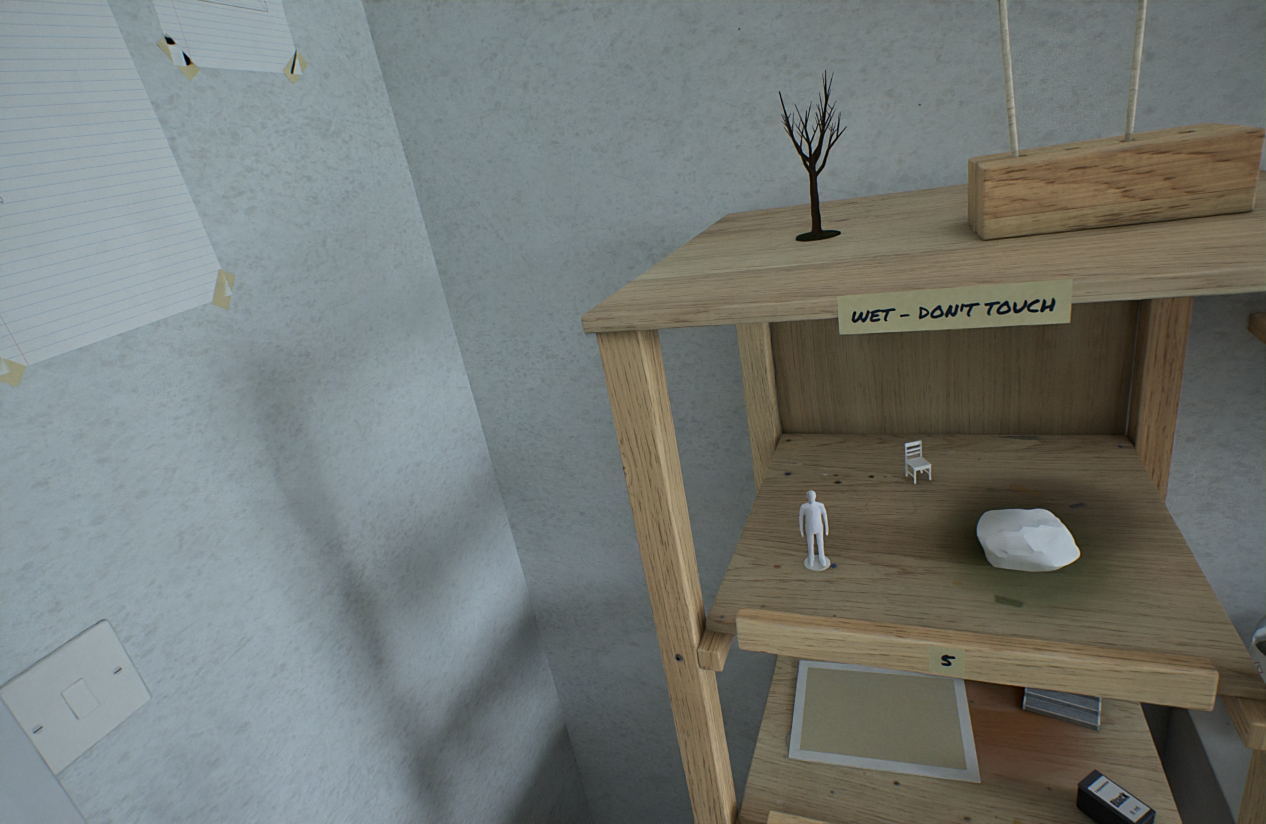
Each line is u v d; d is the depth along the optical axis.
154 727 0.597
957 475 0.673
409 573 0.891
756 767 0.663
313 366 0.756
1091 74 0.611
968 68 0.641
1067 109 0.627
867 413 0.786
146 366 0.594
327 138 0.778
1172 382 0.638
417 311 0.911
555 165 0.825
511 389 0.990
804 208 0.693
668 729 1.172
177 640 0.616
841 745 0.666
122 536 0.575
